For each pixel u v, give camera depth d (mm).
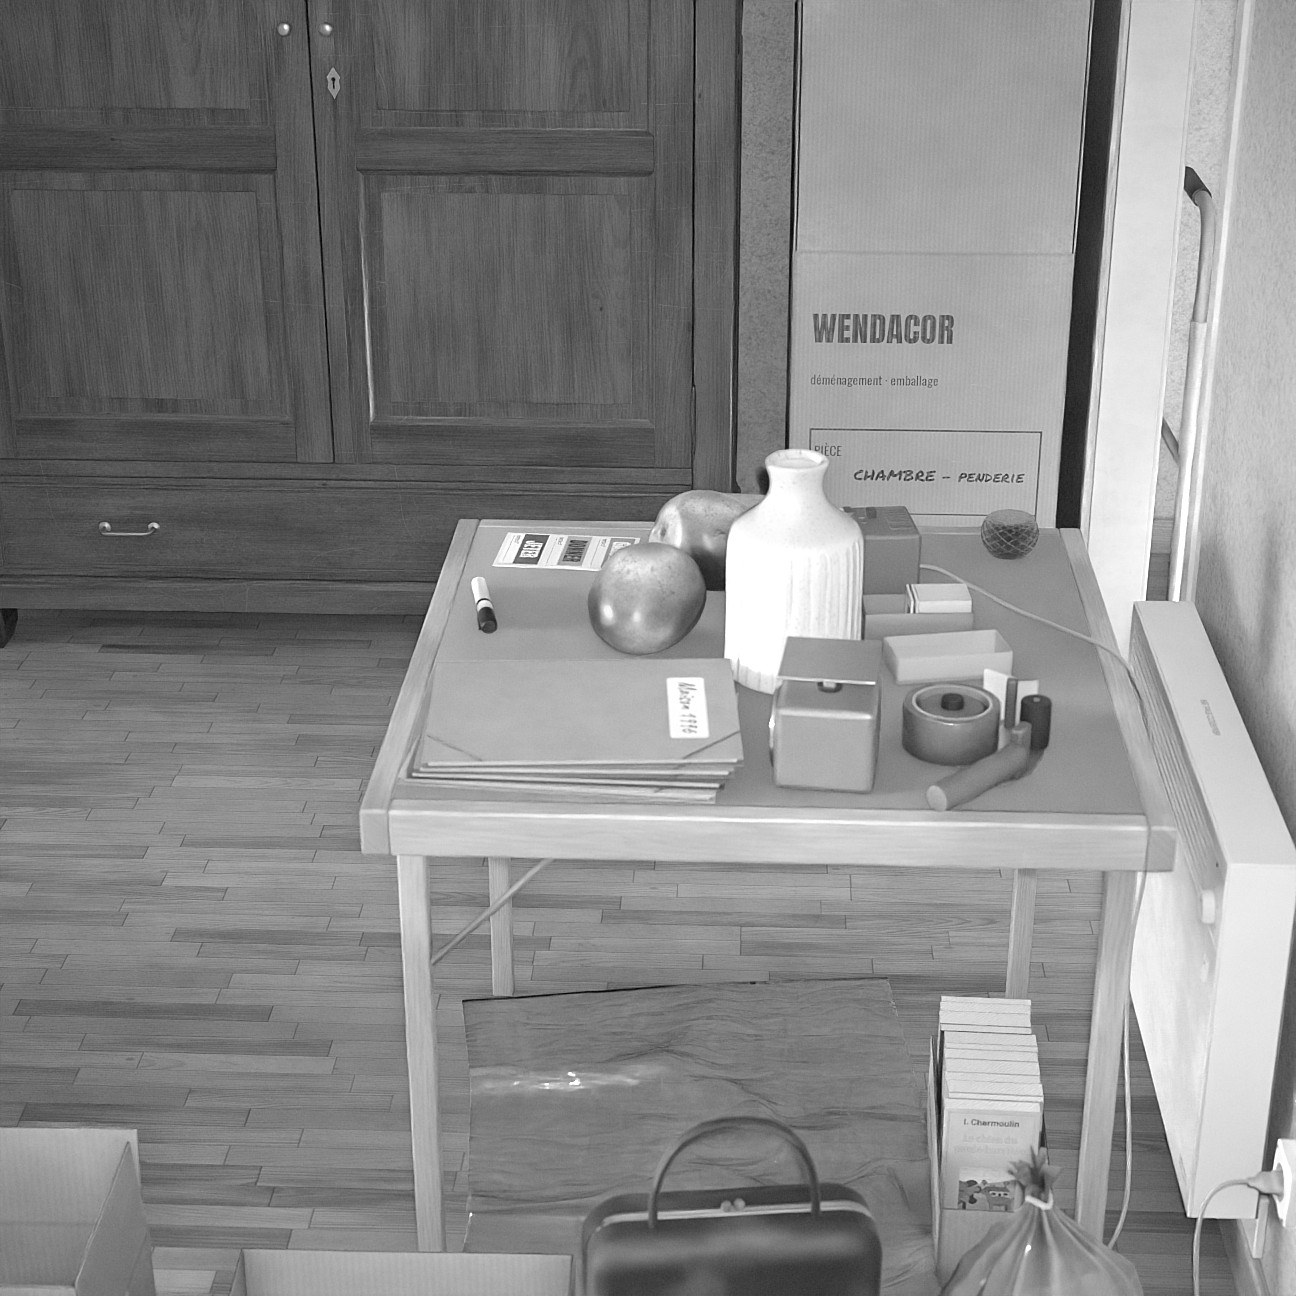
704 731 2389
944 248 3898
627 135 3888
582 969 3323
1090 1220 2497
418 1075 2463
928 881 3547
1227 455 2889
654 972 3315
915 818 2284
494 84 3866
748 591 2508
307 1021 3204
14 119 3933
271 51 3859
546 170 3918
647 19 3814
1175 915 2647
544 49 3838
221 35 3855
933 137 3823
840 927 3426
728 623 2560
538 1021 3202
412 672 2597
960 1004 2909
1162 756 2752
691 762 2342
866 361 3985
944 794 2249
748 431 4693
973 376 3987
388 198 3953
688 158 3897
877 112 3811
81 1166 2410
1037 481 4058
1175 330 4565
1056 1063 3107
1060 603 2770
